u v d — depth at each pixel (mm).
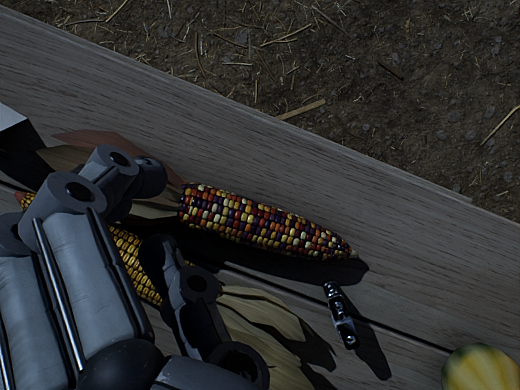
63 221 113
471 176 1151
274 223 401
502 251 449
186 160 425
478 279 453
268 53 1086
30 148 420
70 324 97
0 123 388
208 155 425
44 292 118
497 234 445
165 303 178
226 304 407
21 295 117
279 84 1099
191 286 174
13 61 406
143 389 89
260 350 402
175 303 173
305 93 1105
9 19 400
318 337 460
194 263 444
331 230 441
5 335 114
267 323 403
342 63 1094
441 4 1075
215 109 418
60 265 107
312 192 434
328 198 435
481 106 1120
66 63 408
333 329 459
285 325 419
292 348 462
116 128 419
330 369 467
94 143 391
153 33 1072
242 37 1078
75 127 418
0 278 120
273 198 434
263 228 399
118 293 102
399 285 453
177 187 396
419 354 466
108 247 110
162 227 436
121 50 1077
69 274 105
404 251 446
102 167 141
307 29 1078
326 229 422
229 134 422
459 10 1078
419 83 1107
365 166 430
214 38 1077
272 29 1076
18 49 404
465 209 440
